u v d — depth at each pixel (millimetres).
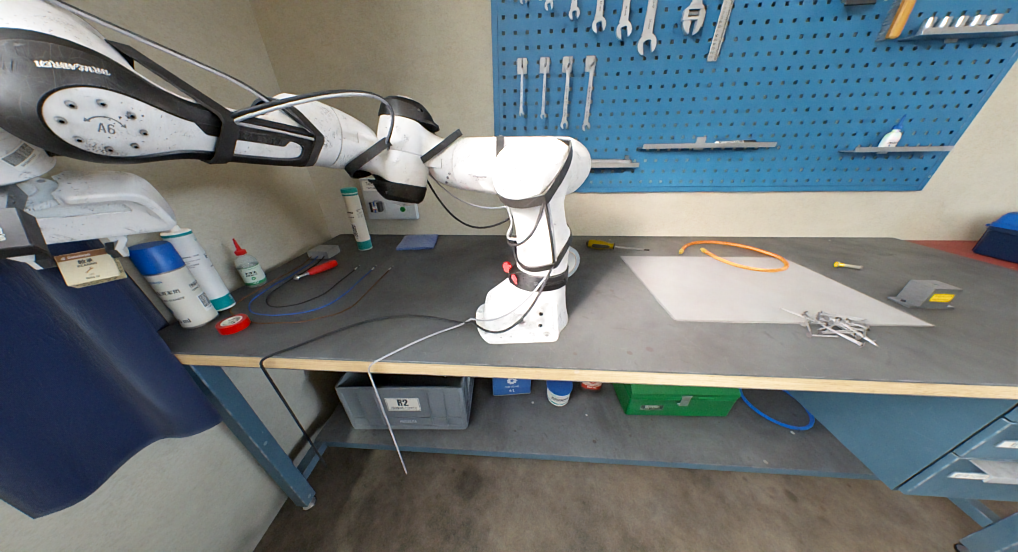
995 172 926
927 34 719
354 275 832
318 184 1102
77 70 208
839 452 958
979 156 906
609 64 836
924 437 632
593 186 1016
